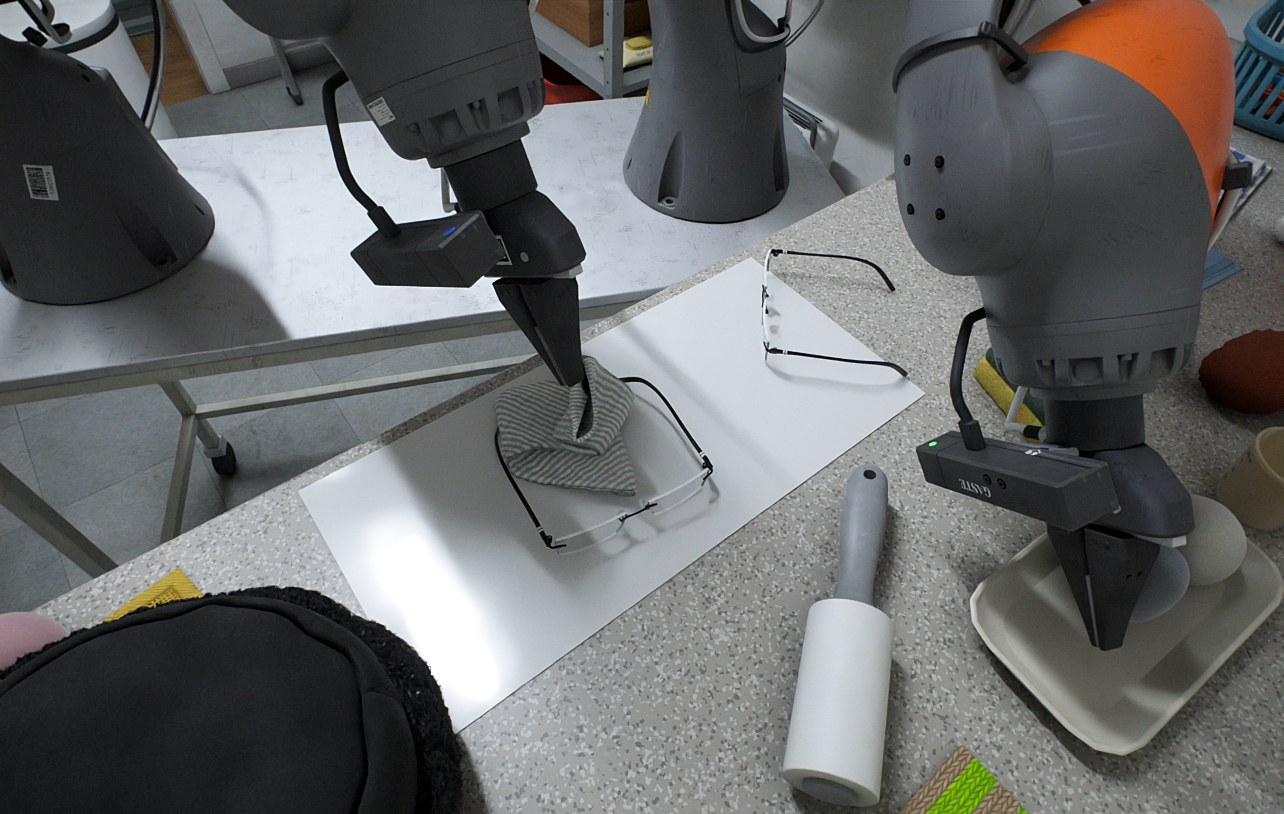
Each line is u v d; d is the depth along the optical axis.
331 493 0.521
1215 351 0.603
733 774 0.416
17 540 1.460
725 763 0.419
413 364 1.799
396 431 0.559
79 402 1.685
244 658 0.317
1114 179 0.339
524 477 0.531
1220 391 0.587
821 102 1.738
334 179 0.995
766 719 0.436
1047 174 0.341
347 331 0.815
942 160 0.364
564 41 1.844
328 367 1.782
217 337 0.802
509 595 0.478
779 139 0.957
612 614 0.472
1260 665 0.469
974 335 0.652
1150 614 0.446
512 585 0.482
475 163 0.402
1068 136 0.339
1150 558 0.402
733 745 0.426
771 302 0.667
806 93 1.762
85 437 1.624
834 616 0.429
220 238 0.908
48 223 0.769
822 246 0.723
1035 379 0.396
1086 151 0.338
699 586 0.488
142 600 0.465
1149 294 0.358
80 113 0.742
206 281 0.858
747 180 0.942
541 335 0.466
